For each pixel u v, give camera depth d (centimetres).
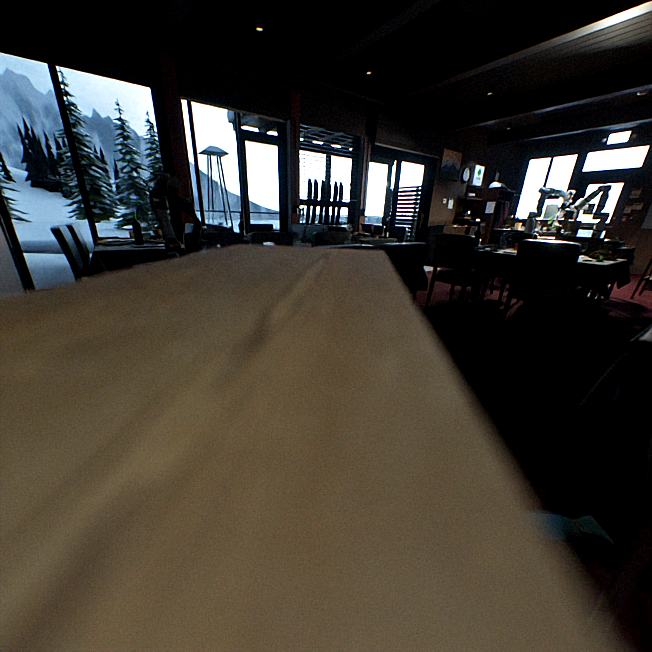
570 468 136.7
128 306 32.7
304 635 7.6
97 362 20.7
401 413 16.4
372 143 524.6
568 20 278.9
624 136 649.2
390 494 11.6
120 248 256.4
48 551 9.3
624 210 673.2
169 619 7.9
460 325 315.4
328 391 18.2
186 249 219.1
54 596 8.3
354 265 64.2
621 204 674.4
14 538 9.7
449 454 13.6
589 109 540.6
